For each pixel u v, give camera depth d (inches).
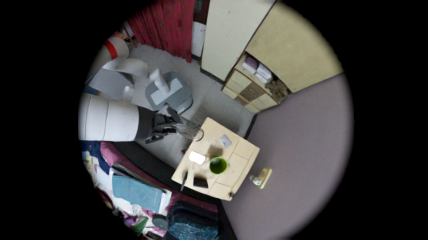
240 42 21.57
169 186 23.81
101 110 2.23
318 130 13.36
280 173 17.87
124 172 16.20
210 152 22.24
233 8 11.74
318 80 15.58
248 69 29.74
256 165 28.11
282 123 27.28
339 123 8.48
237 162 23.62
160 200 16.87
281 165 19.11
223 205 27.20
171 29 25.82
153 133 6.76
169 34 27.86
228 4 10.98
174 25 23.29
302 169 13.04
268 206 14.11
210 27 19.91
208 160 21.86
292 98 27.15
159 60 42.46
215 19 16.57
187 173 19.37
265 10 9.22
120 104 3.42
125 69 8.37
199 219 15.76
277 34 13.41
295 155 16.78
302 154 15.03
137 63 10.10
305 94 21.19
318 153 11.25
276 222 9.49
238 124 49.07
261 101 38.04
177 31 27.22
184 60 46.31
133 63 9.38
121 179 14.00
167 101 30.69
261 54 21.91
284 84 27.86
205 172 21.25
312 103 17.51
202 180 19.86
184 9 15.18
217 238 13.32
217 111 47.13
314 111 16.15
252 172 27.61
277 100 31.69
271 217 11.28
